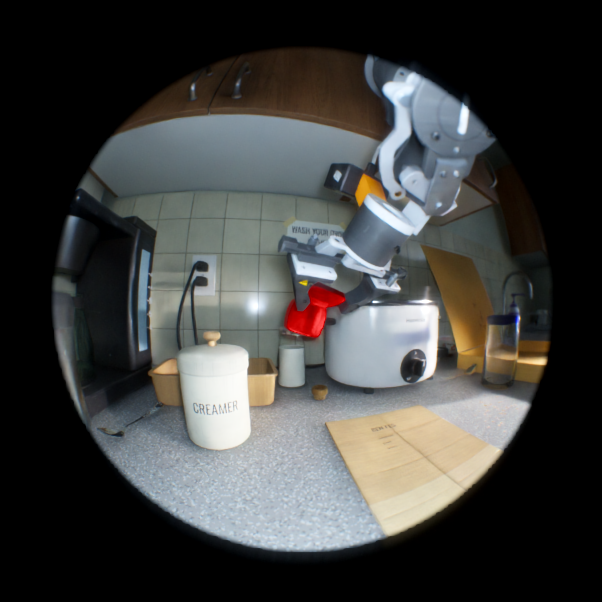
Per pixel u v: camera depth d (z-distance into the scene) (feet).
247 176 1.639
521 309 3.361
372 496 0.392
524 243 2.802
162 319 1.650
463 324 1.682
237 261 1.846
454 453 0.483
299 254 0.612
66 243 0.505
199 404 0.626
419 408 0.903
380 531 0.255
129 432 0.566
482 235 2.906
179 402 0.925
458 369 1.456
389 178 0.417
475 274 2.166
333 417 0.939
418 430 0.704
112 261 0.978
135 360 1.010
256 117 0.973
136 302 1.061
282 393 1.258
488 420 0.614
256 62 0.910
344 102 1.053
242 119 0.975
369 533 0.257
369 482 0.456
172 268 1.693
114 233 0.870
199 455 0.572
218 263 1.803
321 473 0.537
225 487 0.436
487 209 3.086
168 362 1.180
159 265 1.661
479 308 1.889
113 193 1.405
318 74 1.030
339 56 1.132
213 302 1.778
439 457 0.492
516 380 0.890
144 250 1.123
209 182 1.662
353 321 1.278
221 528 0.263
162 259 1.670
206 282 1.686
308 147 1.292
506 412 0.601
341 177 0.645
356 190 0.665
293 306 0.967
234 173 1.574
